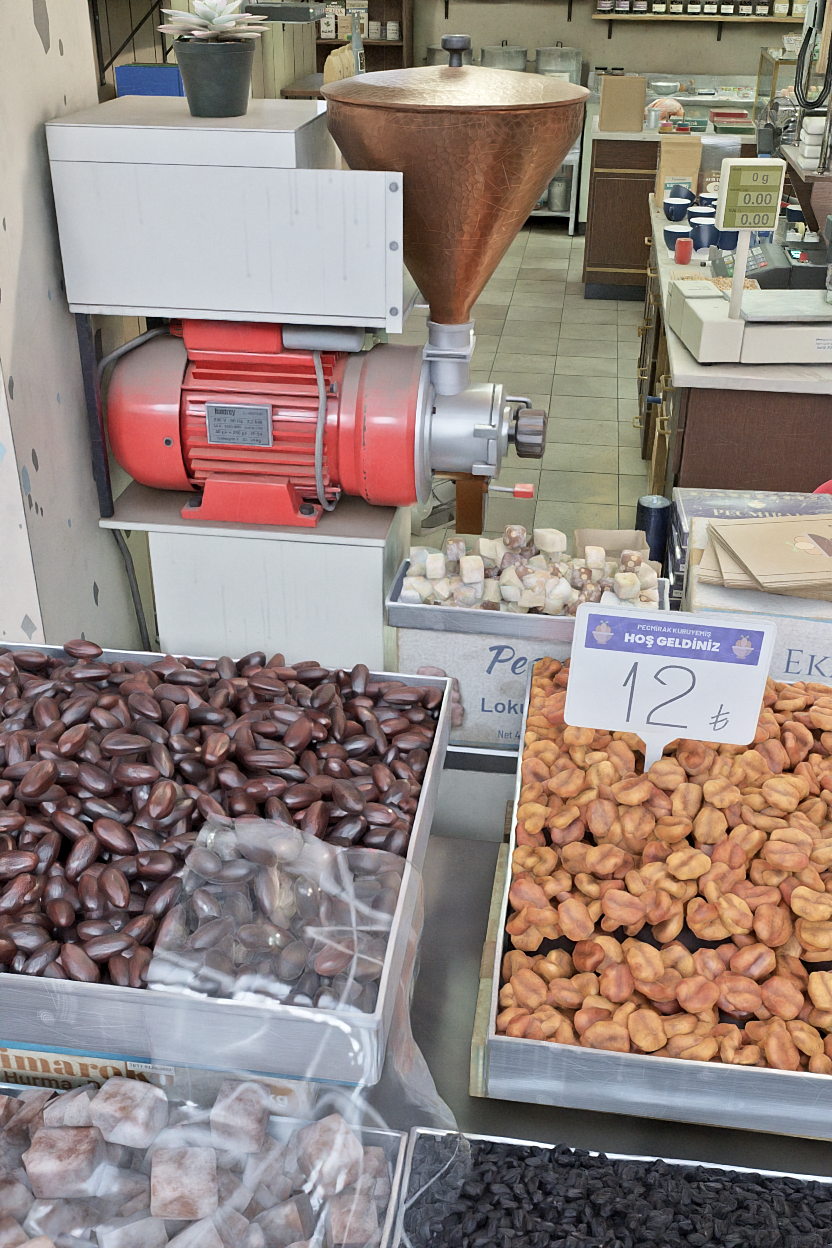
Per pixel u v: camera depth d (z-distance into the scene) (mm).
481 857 1410
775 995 1016
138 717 1103
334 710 1144
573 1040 1005
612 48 8446
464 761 1623
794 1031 990
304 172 1293
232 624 1575
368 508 1562
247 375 1469
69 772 1020
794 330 2999
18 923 913
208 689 1168
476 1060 1094
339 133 1299
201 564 1539
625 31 8386
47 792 1006
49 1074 1091
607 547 1748
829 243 3545
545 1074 1008
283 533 1499
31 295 1335
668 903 1060
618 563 1660
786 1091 979
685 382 3011
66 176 1329
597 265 6931
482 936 1299
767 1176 981
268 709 1122
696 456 3110
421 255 1371
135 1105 937
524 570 1465
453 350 1452
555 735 1267
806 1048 987
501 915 1121
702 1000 999
